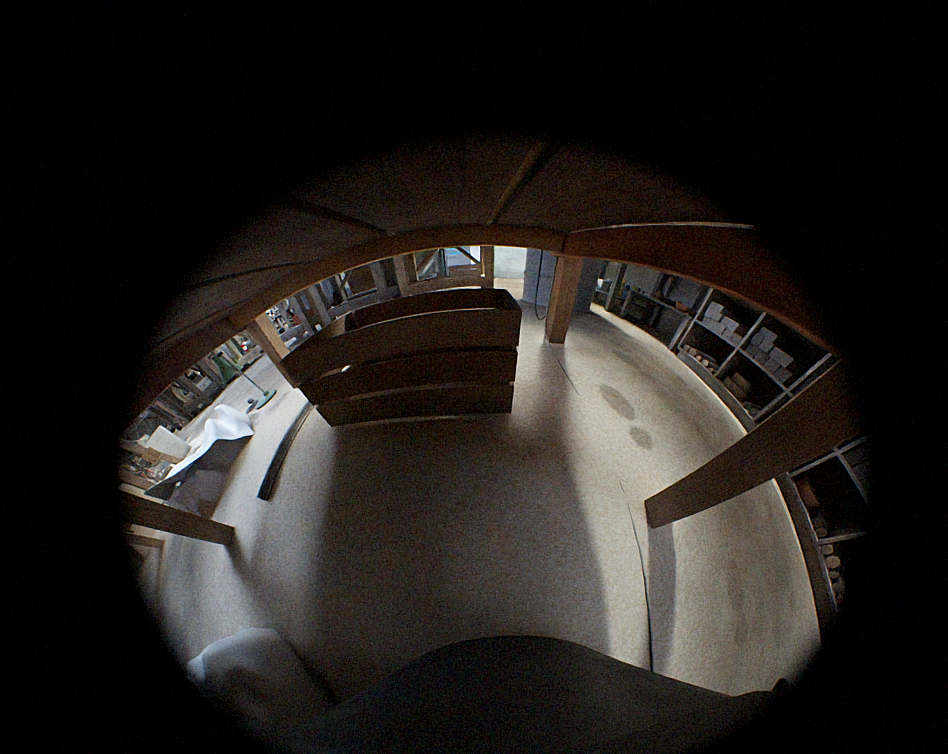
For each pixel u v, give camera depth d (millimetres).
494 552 308
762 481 101
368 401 374
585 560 299
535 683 80
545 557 304
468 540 317
